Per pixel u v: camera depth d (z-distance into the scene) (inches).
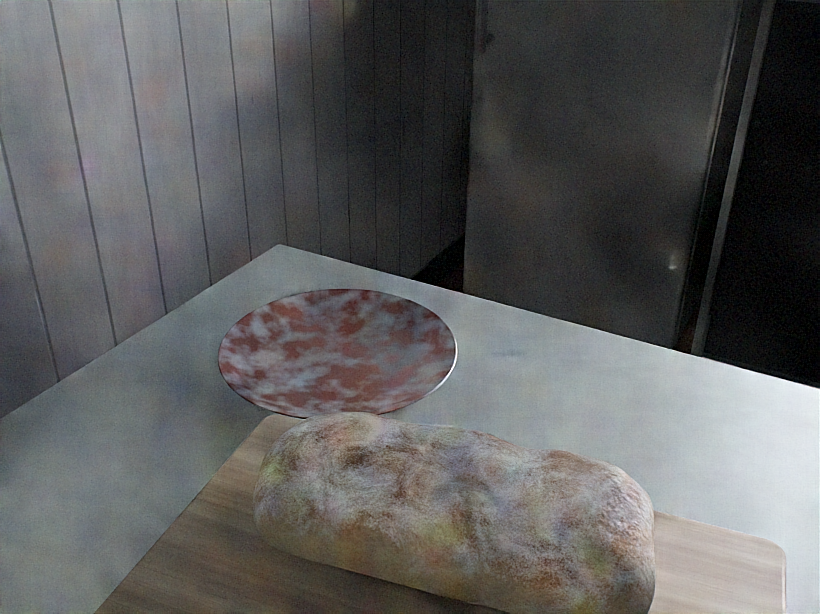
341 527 18.71
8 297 45.65
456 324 30.90
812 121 66.67
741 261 74.33
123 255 52.29
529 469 19.57
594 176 75.59
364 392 26.82
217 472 22.62
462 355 29.13
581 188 76.71
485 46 73.17
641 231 75.67
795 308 73.79
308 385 27.13
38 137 44.78
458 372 28.24
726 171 82.56
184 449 24.75
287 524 19.16
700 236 78.04
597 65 71.16
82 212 48.63
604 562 17.59
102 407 26.47
